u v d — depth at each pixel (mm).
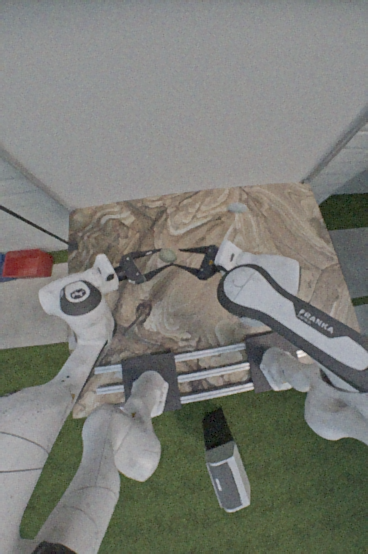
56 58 369
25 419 163
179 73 449
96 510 232
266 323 210
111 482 279
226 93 518
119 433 380
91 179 776
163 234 935
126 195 936
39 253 1582
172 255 553
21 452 147
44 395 198
